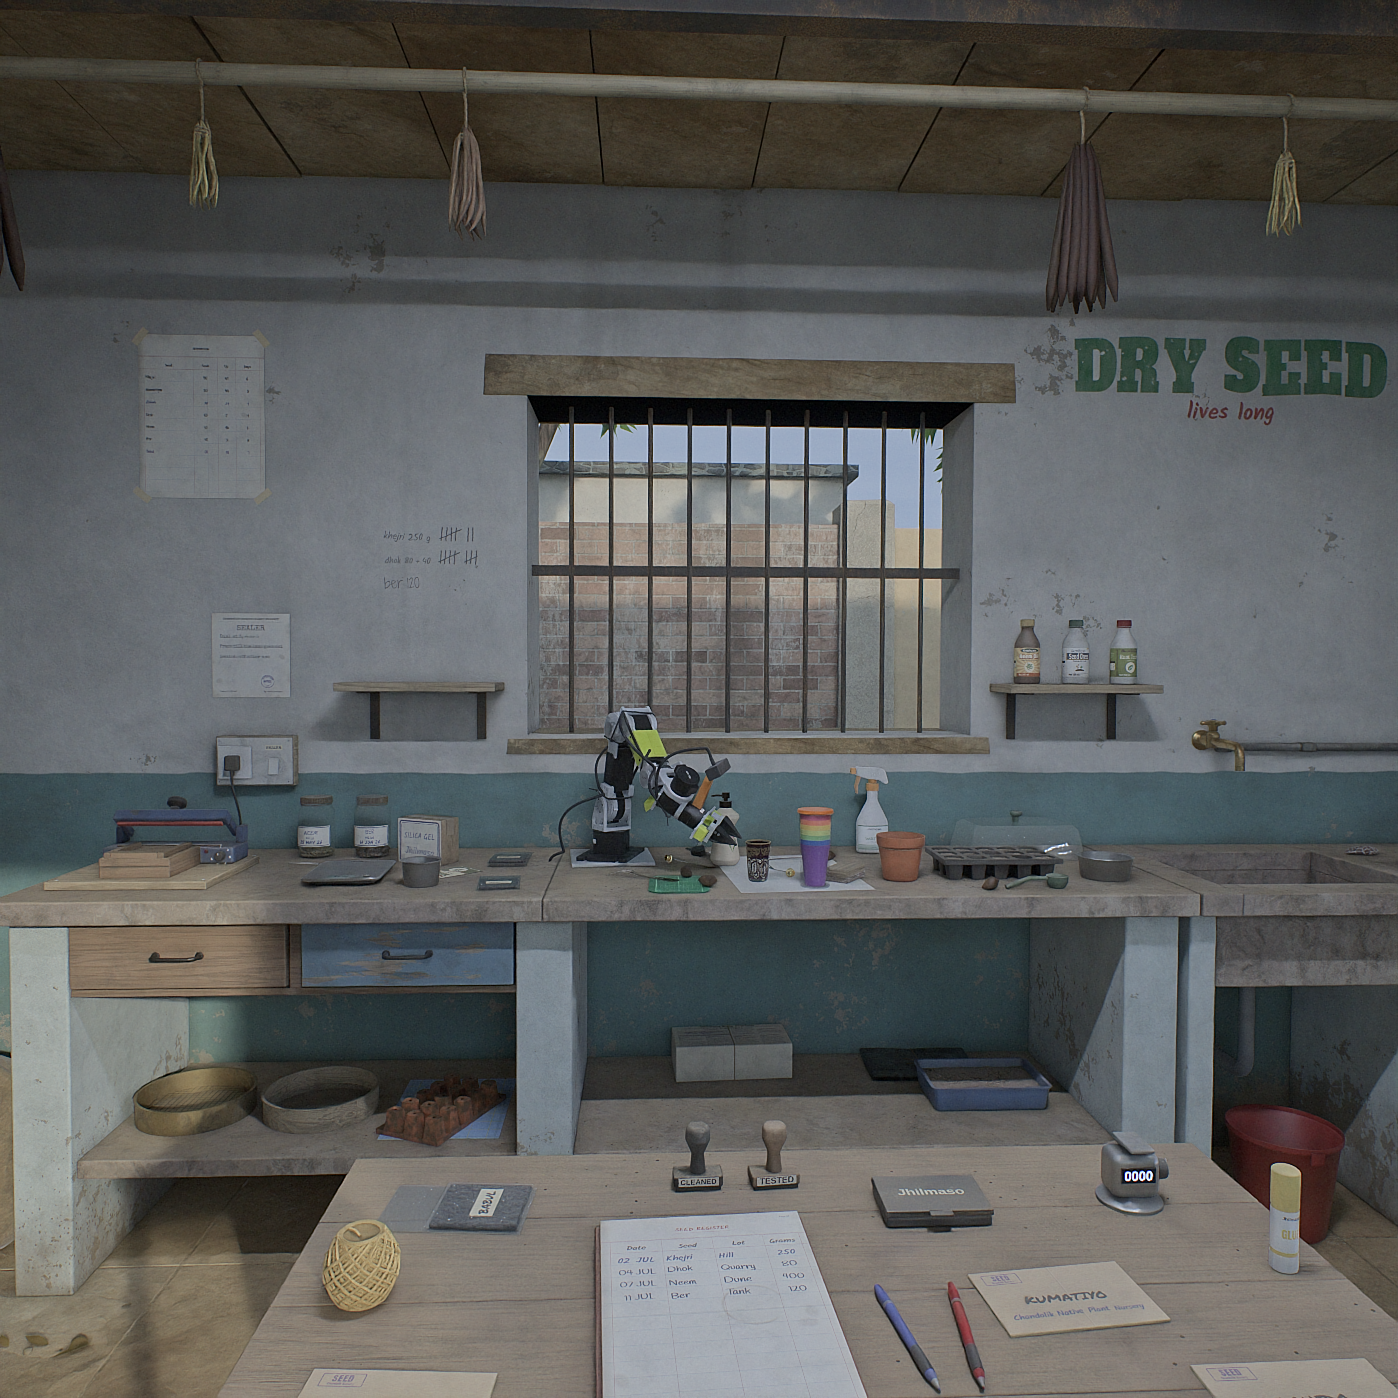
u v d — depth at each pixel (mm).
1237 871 2745
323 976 2186
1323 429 2842
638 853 2613
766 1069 2649
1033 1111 2462
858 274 2766
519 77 1909
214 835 2732
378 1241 929
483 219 1929
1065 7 1842
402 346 2714
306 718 2733
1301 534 2849
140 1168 2204
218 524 2706
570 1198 1118
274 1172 2218
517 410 2734
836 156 2577
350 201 2696
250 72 1887
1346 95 2294
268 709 2728
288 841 2742
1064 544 2817
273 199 2686
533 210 2719
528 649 2785
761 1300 907
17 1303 2162
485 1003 2781
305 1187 2646
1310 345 2831
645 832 2787
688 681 2893
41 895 2170
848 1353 837
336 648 2731
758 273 2753
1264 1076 2894
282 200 2687
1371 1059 2566
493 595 2747
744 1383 801
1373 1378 835
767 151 2553
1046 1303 931
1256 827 2870
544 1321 908
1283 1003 2890
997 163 2604
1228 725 2856
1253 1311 926
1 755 2698
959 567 2924
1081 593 2824
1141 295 2805
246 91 2295
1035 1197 1124
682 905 2172
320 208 2693
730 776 2793
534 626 2933
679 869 2474
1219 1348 875
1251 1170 2436
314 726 2735
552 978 2213
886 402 2795
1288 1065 2896
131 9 1810
